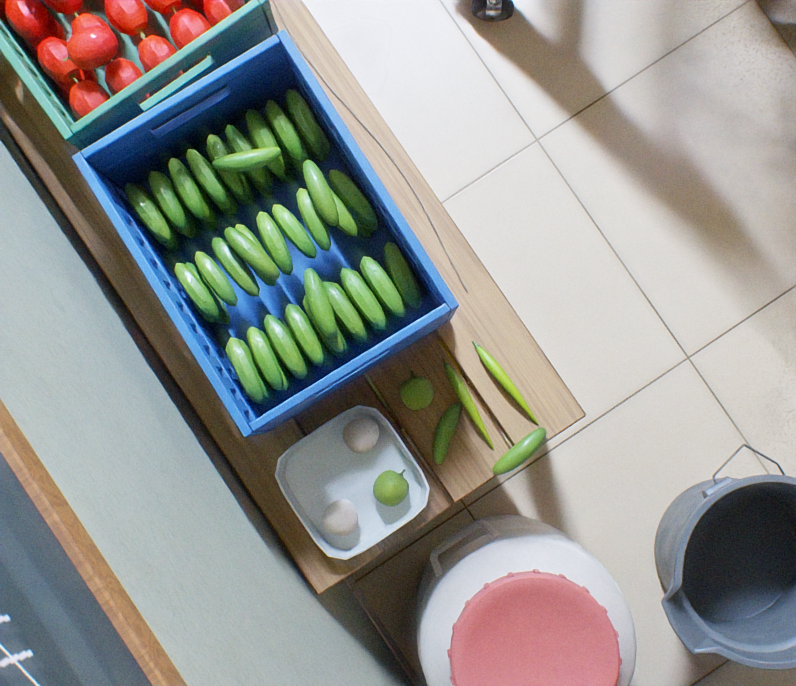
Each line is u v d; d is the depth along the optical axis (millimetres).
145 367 1441
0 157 1423
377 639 1812
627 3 2031
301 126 1430
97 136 1385
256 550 1368
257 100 1493
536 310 1993
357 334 1416
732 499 1963
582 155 2012
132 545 920
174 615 907
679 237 2003
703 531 1960
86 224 1548
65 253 1423
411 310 1519
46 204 1513
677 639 1954
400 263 1415
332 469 1523
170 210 1420
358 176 1442
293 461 1523
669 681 1949
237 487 1511
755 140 2015
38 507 748
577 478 1973
